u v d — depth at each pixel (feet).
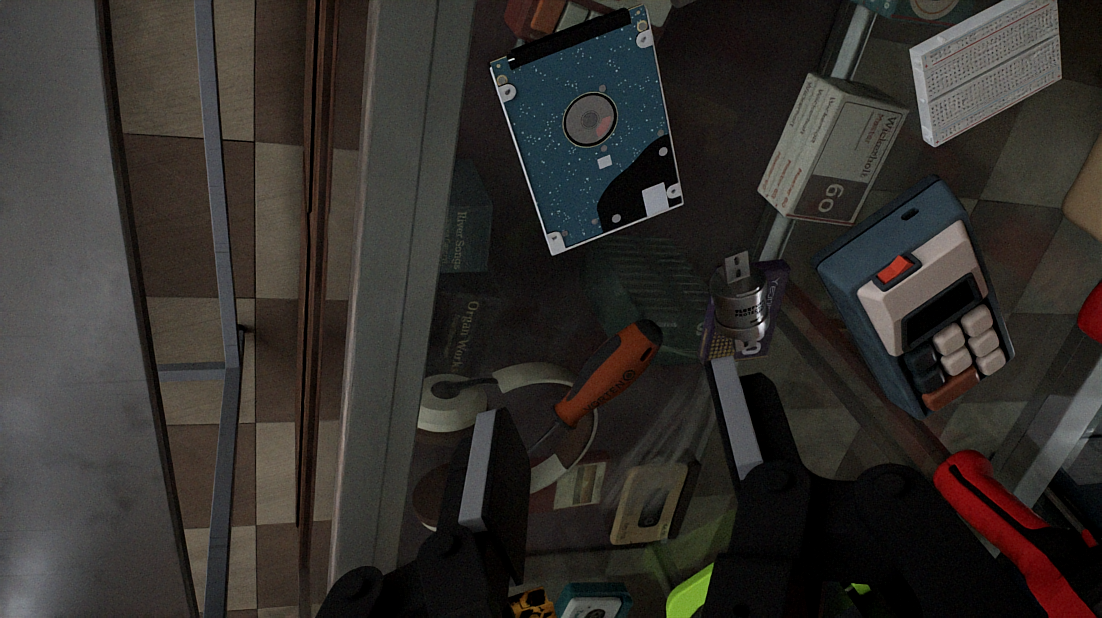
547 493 3.930
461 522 0.535
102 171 1.530
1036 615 0.351
